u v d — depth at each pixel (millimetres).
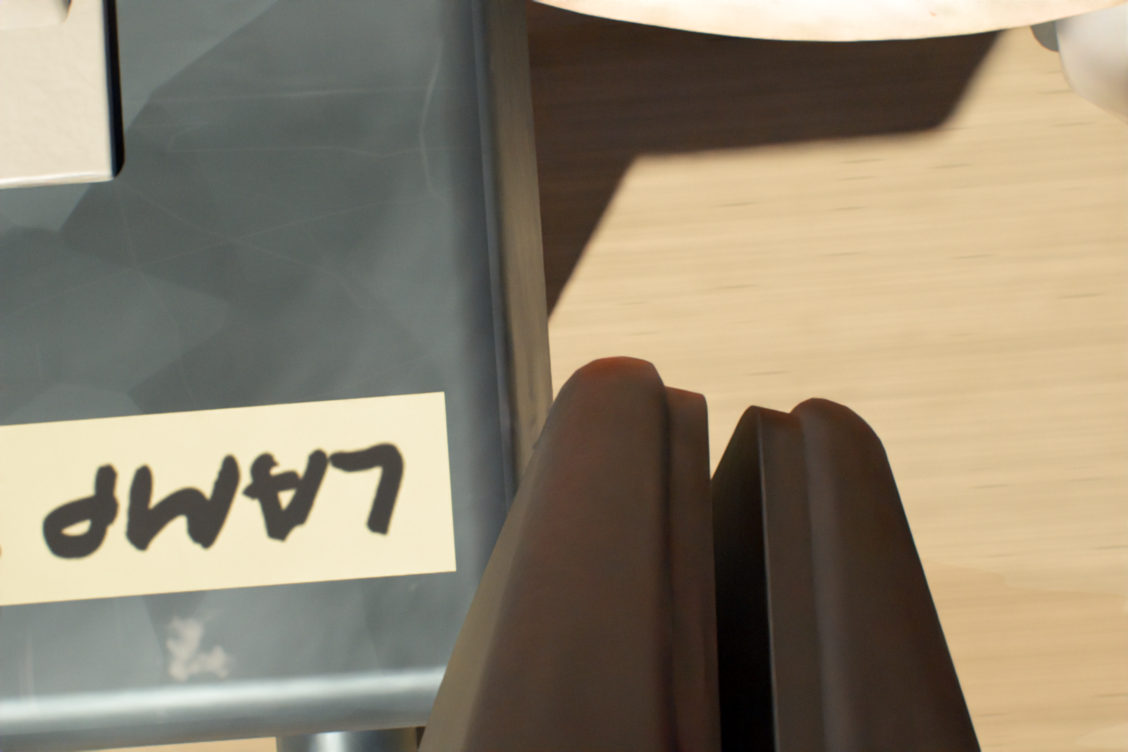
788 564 64
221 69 220
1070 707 388
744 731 63
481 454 216
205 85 220
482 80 221
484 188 219
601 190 400
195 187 220
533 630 60
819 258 397
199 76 220
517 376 223
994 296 395
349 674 215
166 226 219
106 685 216
